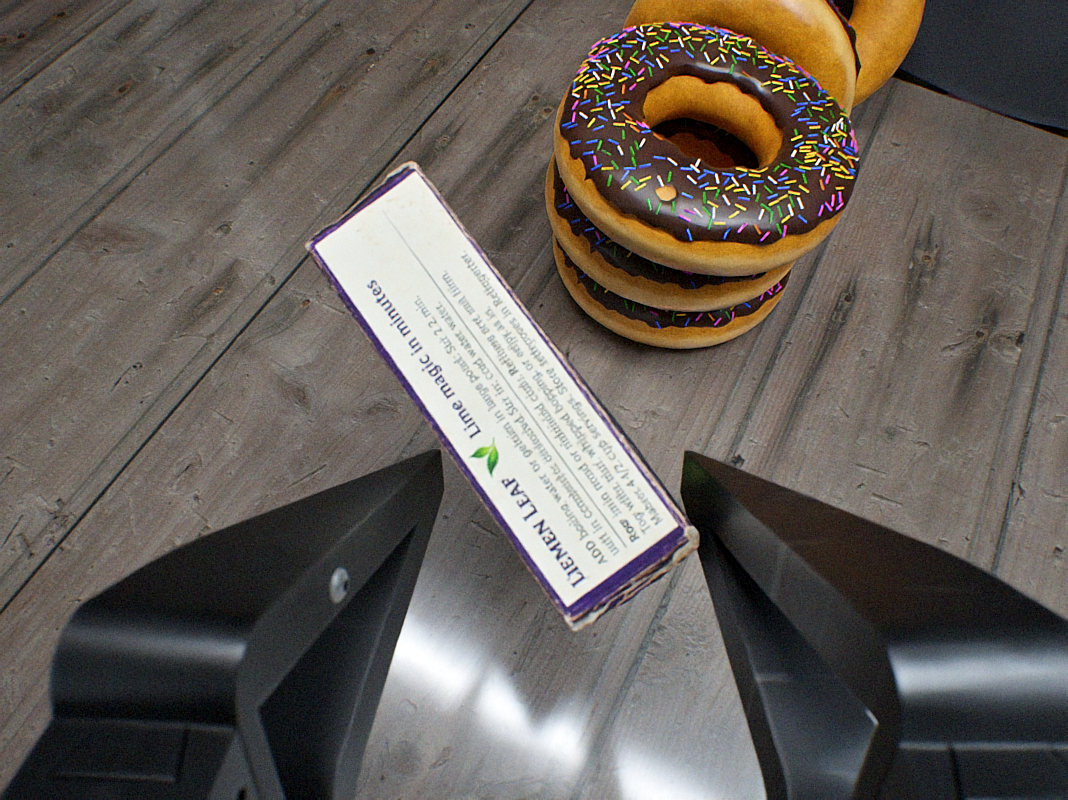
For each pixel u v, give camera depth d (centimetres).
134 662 7.1
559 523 12.5
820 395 30.2
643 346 31.3
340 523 10.1
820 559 8.8
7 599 25.9
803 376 30.6
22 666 24.9
